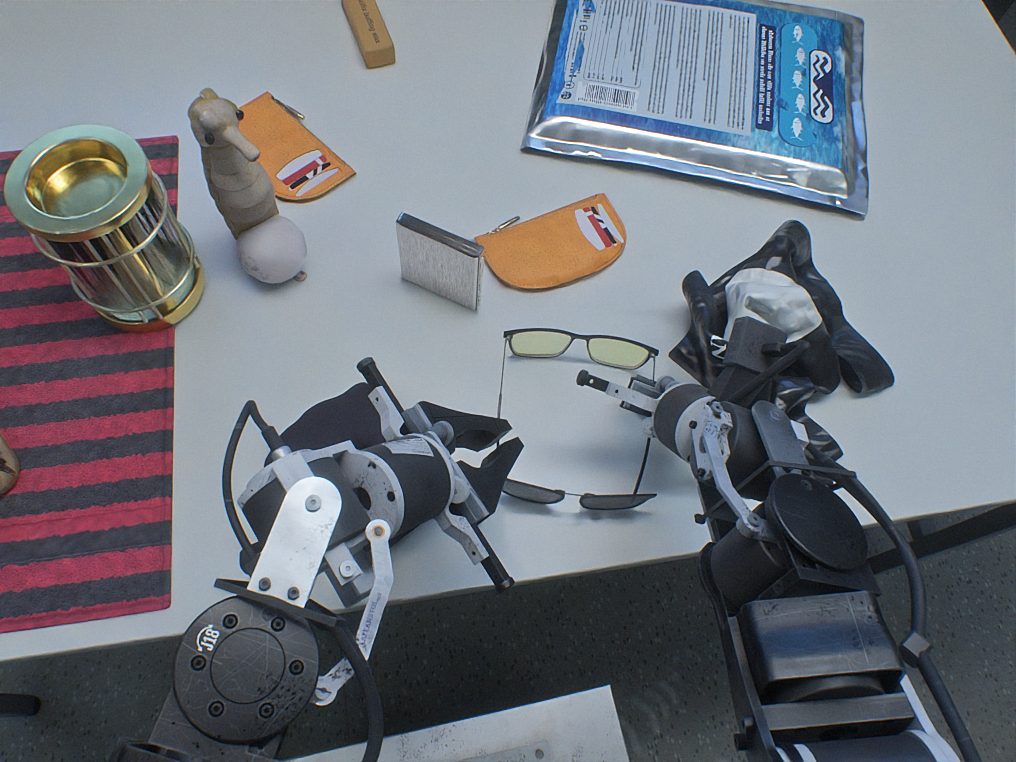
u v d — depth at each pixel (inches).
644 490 26.31
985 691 50.76
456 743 31.05
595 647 50.65
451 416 20.57
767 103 32.63
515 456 21.44
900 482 26.96
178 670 12.80
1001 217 32.40
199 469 25.74
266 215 26.88
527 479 26.24
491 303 29.13
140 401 26.48
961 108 35.04
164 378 26.89
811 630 14.87
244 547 15.53
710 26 34.48
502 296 29.29
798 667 14.33
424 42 34.81
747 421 18.80
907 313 30.02
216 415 26.59
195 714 12.59
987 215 32.40
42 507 24.72
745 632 15.37
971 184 33.09
